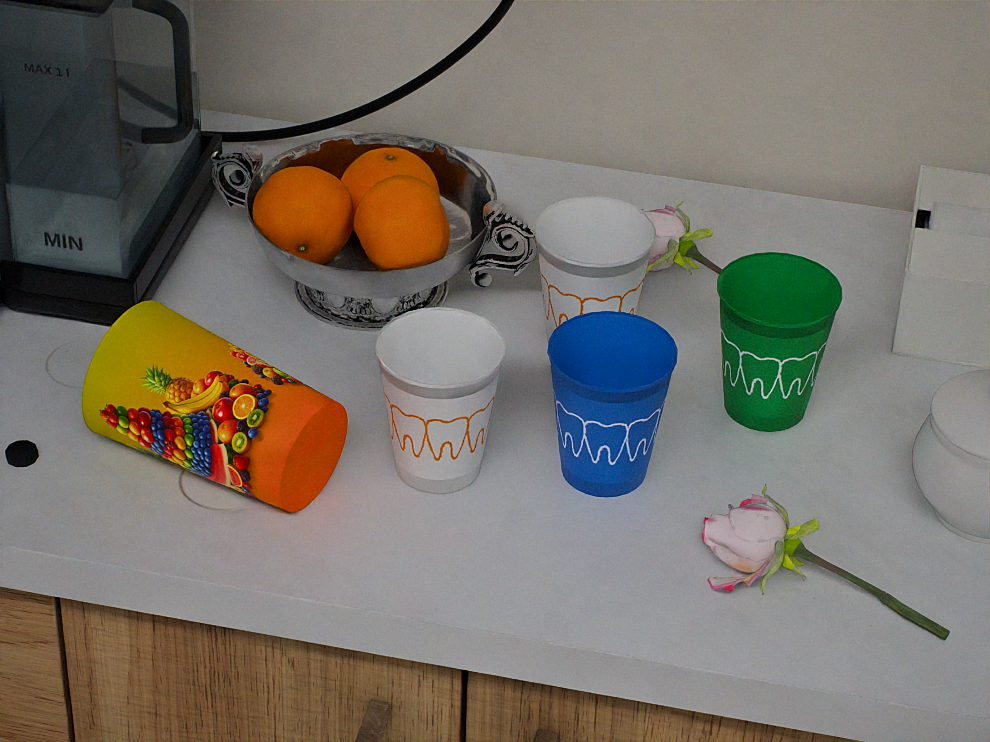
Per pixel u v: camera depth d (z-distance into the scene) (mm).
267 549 1272
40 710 1369
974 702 1198
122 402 1285
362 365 1402
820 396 1392
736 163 1570
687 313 1453
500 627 1230
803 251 1509
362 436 1349
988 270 1393
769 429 1361
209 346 1290
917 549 1288
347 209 1397
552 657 1227
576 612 1241
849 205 1552
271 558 1266
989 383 1283
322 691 1309
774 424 1359
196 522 1287
